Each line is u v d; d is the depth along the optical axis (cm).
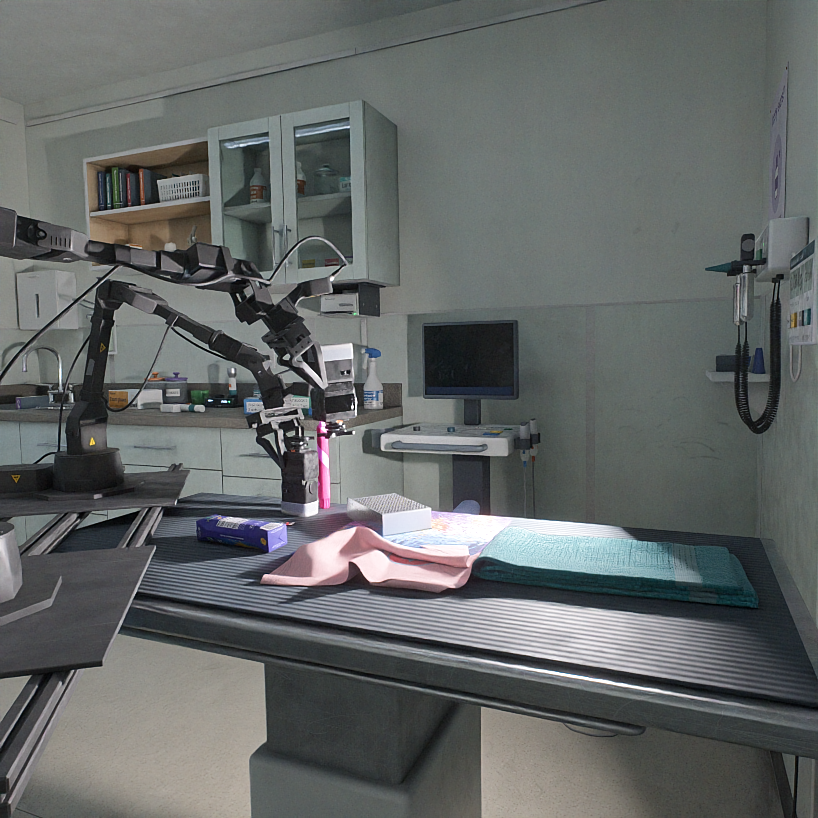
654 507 242.4
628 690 60.9
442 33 258.9
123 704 214.1
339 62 278.8
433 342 246.2
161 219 318.4
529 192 251.8
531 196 251.6
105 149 333.1
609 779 172.2
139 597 86.5
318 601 82.6
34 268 359.2
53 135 346.4
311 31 279.0
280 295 298.9
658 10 229.7
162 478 149.7
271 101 293.2
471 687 66.6
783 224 139.9
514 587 86.3
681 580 81.2
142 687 225.0
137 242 328.5
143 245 327.1
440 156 264.5
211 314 314.8
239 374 310.9
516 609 78.9
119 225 325.3
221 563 98.6
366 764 89.8
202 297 316.2
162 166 315.6
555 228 249.0
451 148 262.5
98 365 135.0
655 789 168.0
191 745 190.8
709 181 227.5
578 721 65.1
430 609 79.4
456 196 263.2
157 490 136.1
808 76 141.6
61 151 345.0
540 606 79.7
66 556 91.3
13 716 51.5
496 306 260.1
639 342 240.2
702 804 162.1
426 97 265.0
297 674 93.2
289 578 89.8
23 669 58.0
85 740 194.2
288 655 75.3
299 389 125.3
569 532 112.1
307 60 283.0
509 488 263.5
